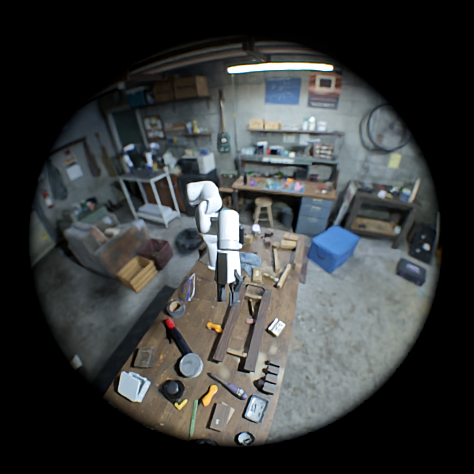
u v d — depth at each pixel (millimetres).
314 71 1982
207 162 3000
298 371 1465
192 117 2931
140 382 751
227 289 1157
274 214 3489
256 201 2995
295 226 3142
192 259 2643
